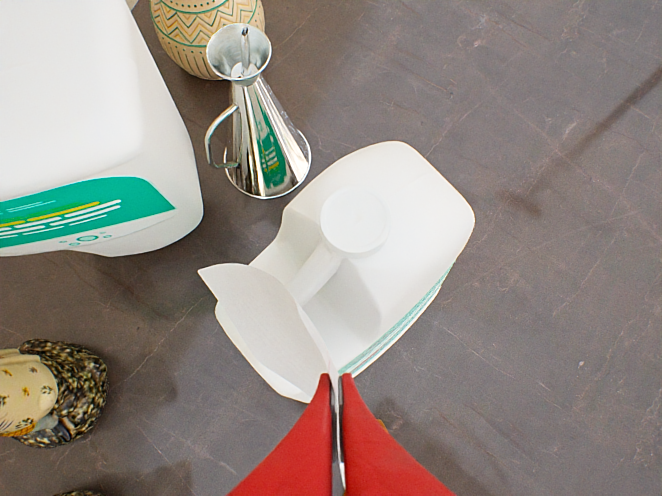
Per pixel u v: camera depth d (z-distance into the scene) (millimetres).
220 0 523
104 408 540
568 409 539
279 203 600
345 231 273
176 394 544
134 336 560
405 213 296
